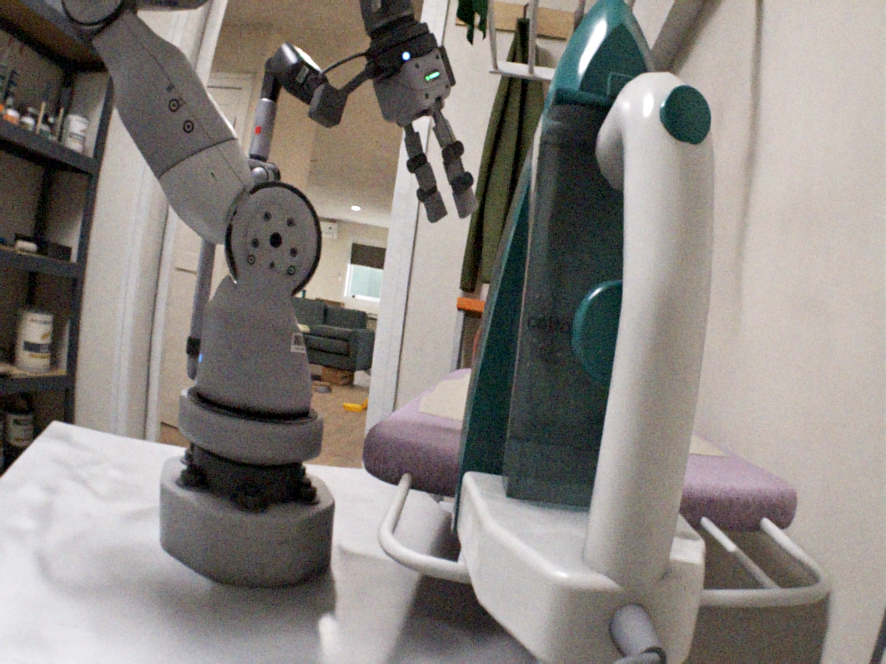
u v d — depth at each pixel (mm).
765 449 516
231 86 3471
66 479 369
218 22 2059
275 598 324
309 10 3269
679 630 151
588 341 213
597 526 160
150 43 342
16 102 1602
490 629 347
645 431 153
